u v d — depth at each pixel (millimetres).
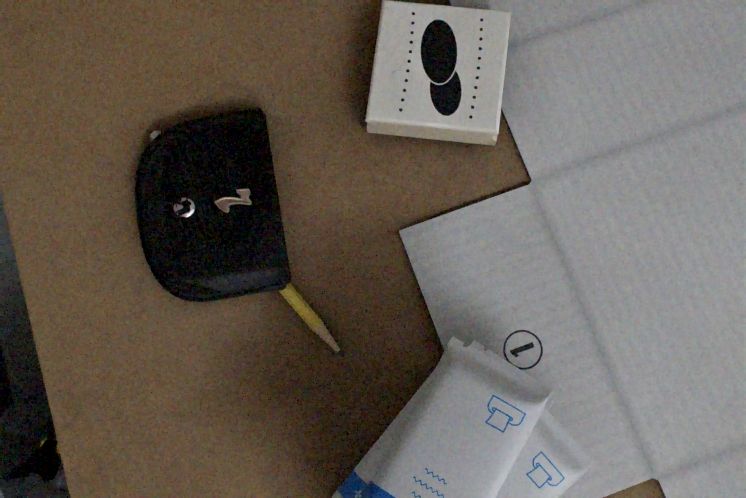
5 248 1315
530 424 305
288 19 447
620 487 390
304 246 419
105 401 400
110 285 413
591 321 408
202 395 401
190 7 449
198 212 402
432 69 411
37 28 445
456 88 409
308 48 444
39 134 431
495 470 299
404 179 427
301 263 417
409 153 430
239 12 448
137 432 397
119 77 439
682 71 439
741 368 403
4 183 425
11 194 424
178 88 438
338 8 449
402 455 307
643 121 432
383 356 406
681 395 400
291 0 450
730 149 429
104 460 394
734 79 438
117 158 429
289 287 407
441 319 408
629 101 435
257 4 449
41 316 409
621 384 401
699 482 391
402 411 333
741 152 429
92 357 405
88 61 441
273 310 411
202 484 392
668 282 413
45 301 411
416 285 414
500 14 416
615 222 419
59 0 449
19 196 424
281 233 403
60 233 419
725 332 407
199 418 399
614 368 403
